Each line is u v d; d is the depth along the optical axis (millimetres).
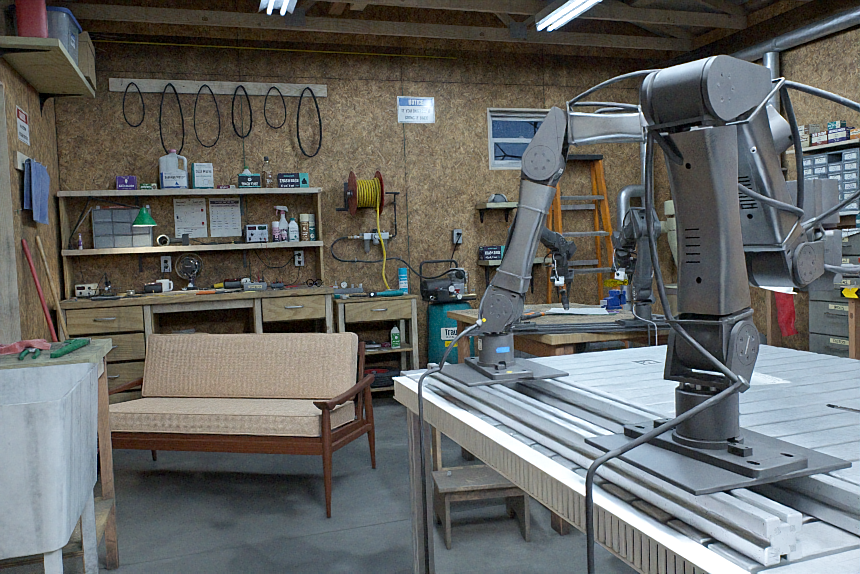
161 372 3757
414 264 5510
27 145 3908
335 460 3840
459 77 5563
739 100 711
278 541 2802
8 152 3509
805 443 914
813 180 844
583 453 855
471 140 5614
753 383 1284
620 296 3565
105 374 2574
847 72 4477
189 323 5020
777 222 782
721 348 718
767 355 1570
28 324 3711
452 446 4019
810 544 620
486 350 1249
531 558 2565
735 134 719
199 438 3180
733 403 726
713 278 723
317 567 2560
